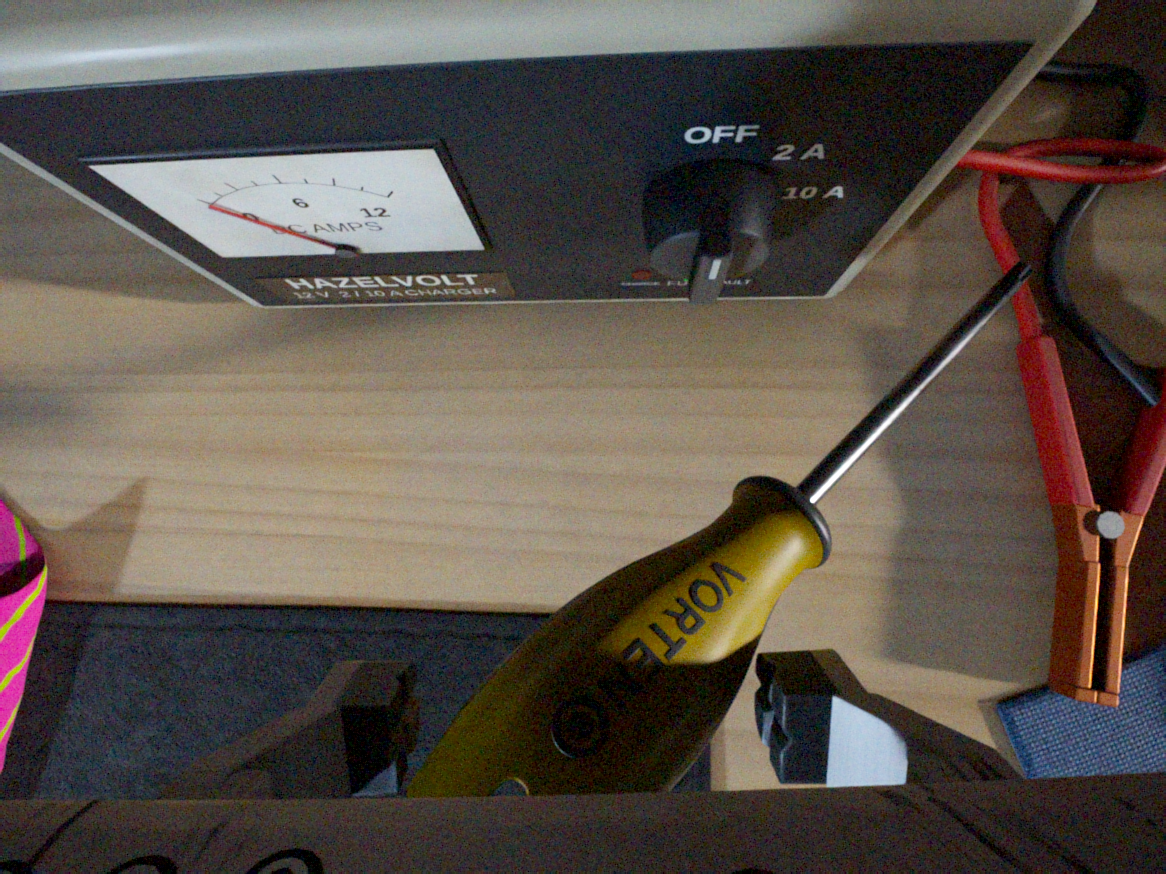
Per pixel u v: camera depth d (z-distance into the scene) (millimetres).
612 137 126
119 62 107
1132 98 223
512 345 231
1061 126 227
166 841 68
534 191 146
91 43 105
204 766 91
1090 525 194
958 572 208
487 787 101
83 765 217
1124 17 232
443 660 214
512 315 232
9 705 213
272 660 218
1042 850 64
